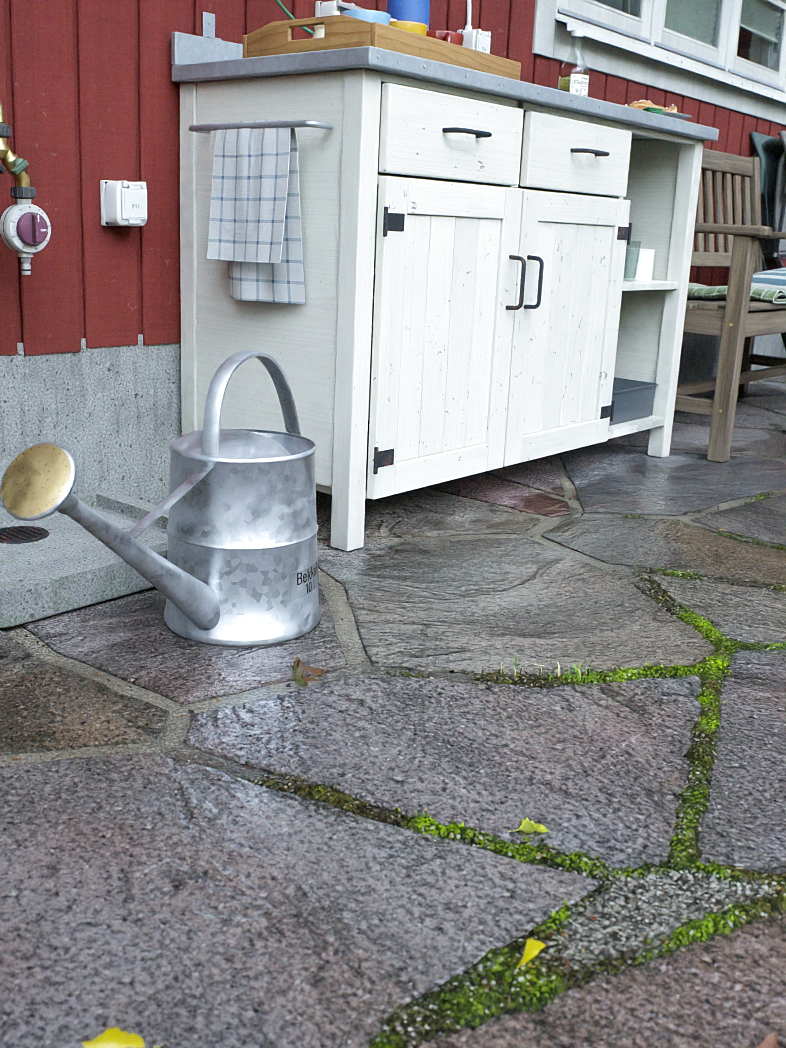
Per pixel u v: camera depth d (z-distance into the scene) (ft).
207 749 3.901
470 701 4.431
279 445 4.808
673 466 9.067
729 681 4.733
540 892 3.166
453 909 3.066
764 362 13.202
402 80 5.806
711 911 3.097
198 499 4.745
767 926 3.035
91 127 6.160
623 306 9.381
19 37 5.695
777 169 12.999
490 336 6.880
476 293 6.664
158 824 3.431
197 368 6.926
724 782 3.850
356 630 5.177
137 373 6.820
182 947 2.852
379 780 3.775
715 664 4.863
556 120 6.909
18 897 3.018
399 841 3.399
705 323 9.162
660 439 9.321
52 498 3.543
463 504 7.527
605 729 4.230
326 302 6.062
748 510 7.741
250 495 4.713
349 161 5.729
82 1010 2.596
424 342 6.381
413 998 2.706
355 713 4.274
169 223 6.738
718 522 7.387
